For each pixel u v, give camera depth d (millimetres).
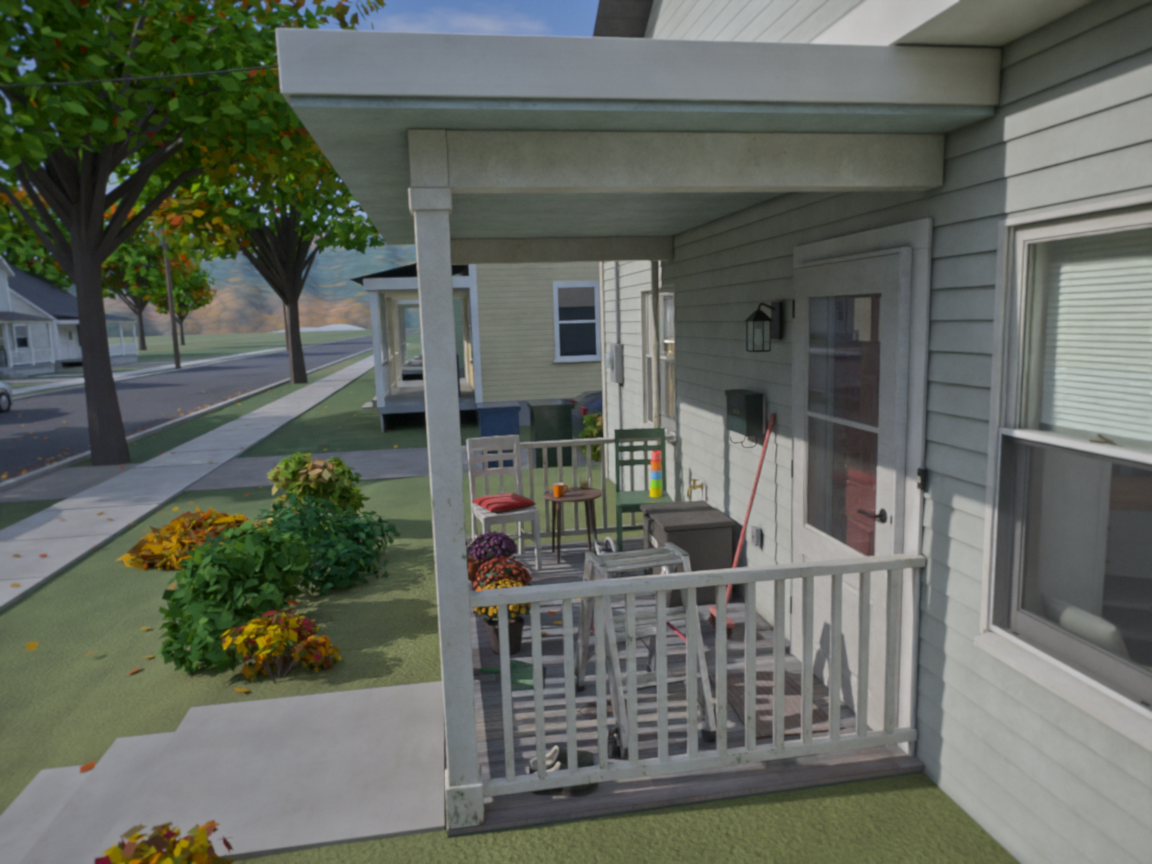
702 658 3414
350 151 2801
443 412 2659
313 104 2215
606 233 5810
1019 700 2603
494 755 3341
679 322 6134
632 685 2960
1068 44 2267
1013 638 2634
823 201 3751
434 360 2630
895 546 3188
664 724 3005
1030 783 2585
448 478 2693
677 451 6379
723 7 4843
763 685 3879
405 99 2254
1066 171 2298
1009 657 2592
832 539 3720
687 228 5644
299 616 4311
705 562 4956
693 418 5910
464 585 2755
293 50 2169
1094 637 2303
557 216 4758
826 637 3822
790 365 4208
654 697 3804
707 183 2698
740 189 2782
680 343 6123
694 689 3006
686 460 6140
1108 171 2152
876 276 3202
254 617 4396
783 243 4202
